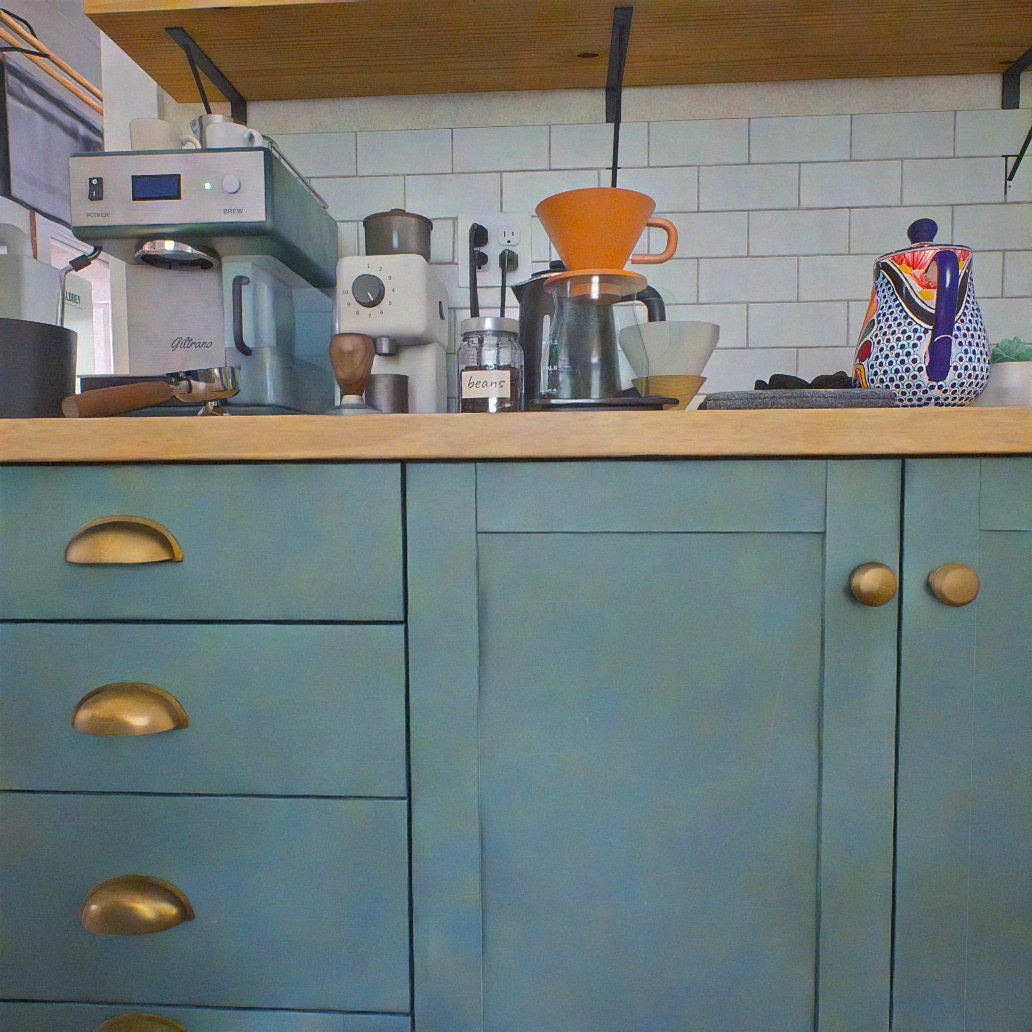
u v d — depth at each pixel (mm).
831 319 1159
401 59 1079
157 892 646
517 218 1173
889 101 1143
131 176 891
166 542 629
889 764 611
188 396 779
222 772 645
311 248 1028
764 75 1130
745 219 1158
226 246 939
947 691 605
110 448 610
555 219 727
